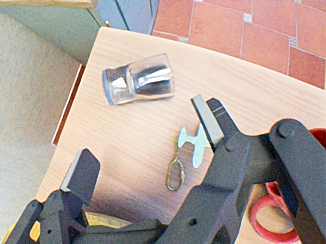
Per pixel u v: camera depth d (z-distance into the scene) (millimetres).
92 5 275
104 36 238
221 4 729
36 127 857
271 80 116
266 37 565
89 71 239
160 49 195
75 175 103
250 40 621
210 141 51
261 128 115
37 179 590
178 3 871
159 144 175
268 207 86
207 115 62
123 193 181
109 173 196
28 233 78
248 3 634
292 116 94
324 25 335
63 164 229
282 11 506
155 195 162
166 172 163
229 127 51
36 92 782
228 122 53
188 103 168
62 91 958
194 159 136
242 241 89
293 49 462
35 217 87
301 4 426
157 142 177
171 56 187
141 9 572
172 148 166
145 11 634
